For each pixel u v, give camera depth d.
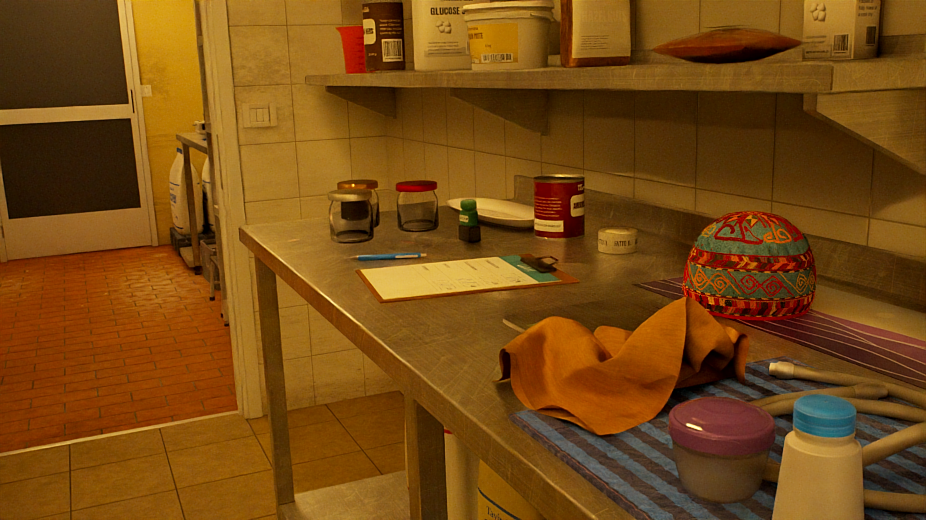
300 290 1.507
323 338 3.312
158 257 6.224
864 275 1.289
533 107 2.115
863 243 1.318
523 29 1.862
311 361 3.310
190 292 5.181
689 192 1.679
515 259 1.547
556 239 1.720
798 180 1.422
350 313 1.257
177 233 6.401
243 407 3.245
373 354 1.152
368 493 2.171
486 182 2.505
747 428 0.650
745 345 0.895
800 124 1.404
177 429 3.172
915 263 1.207
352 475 2.763
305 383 3.316
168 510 2.580
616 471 0.734
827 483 0.566
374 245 1.740
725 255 1.150
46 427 3.233
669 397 0.891
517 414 0.862
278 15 3.026
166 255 6.285
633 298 1.215
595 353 0.853
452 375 0.989
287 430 2.101
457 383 0.964
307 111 3.128
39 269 5.964
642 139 1.797
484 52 1.891
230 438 3.077
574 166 2.054
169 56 6.460
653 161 1.771
